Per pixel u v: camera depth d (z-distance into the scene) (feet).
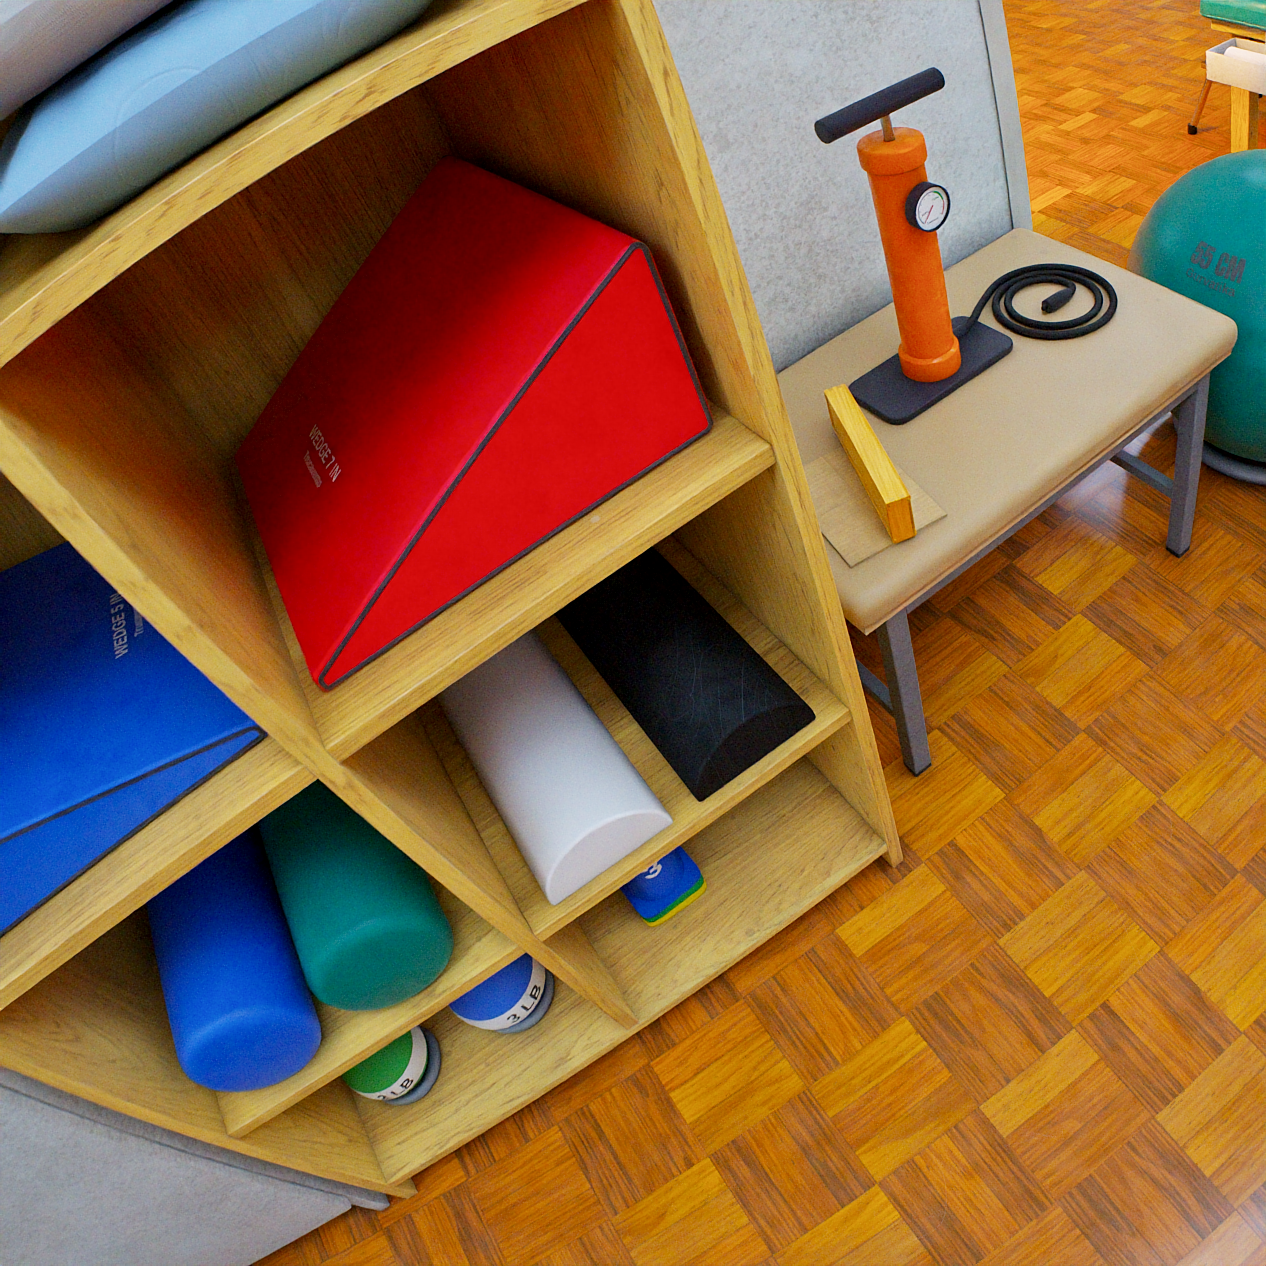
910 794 4.244
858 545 3.324
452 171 2.665
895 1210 3.163
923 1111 3.369
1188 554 4.469
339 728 2.125
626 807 2.916
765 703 2.949
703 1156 3.543
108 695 2.263
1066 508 4.928
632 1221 3.455
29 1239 2.579
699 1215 3.392
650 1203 3.483
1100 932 3.544
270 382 3.117
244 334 2.967
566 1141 3.759
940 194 3.056
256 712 1.937
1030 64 8.711
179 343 2.864
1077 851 3.791
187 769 2.118
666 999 3.767
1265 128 6.696
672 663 3.153
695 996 3.997
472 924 3.066
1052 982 3.497
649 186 1.856
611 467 2.235
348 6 1.314
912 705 3.864
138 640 2.419
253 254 2.820
